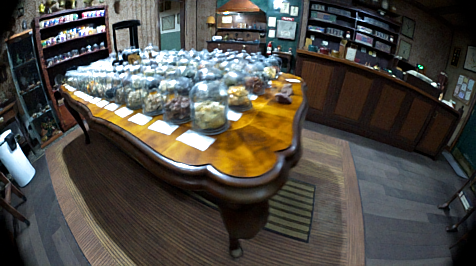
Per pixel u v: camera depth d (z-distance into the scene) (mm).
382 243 619
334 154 1452
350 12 2319
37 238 332
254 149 312
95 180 963
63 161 1029
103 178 1002
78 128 1574
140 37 2552
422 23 1454
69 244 463
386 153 1464
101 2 1368
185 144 313
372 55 2549
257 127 383
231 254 662
